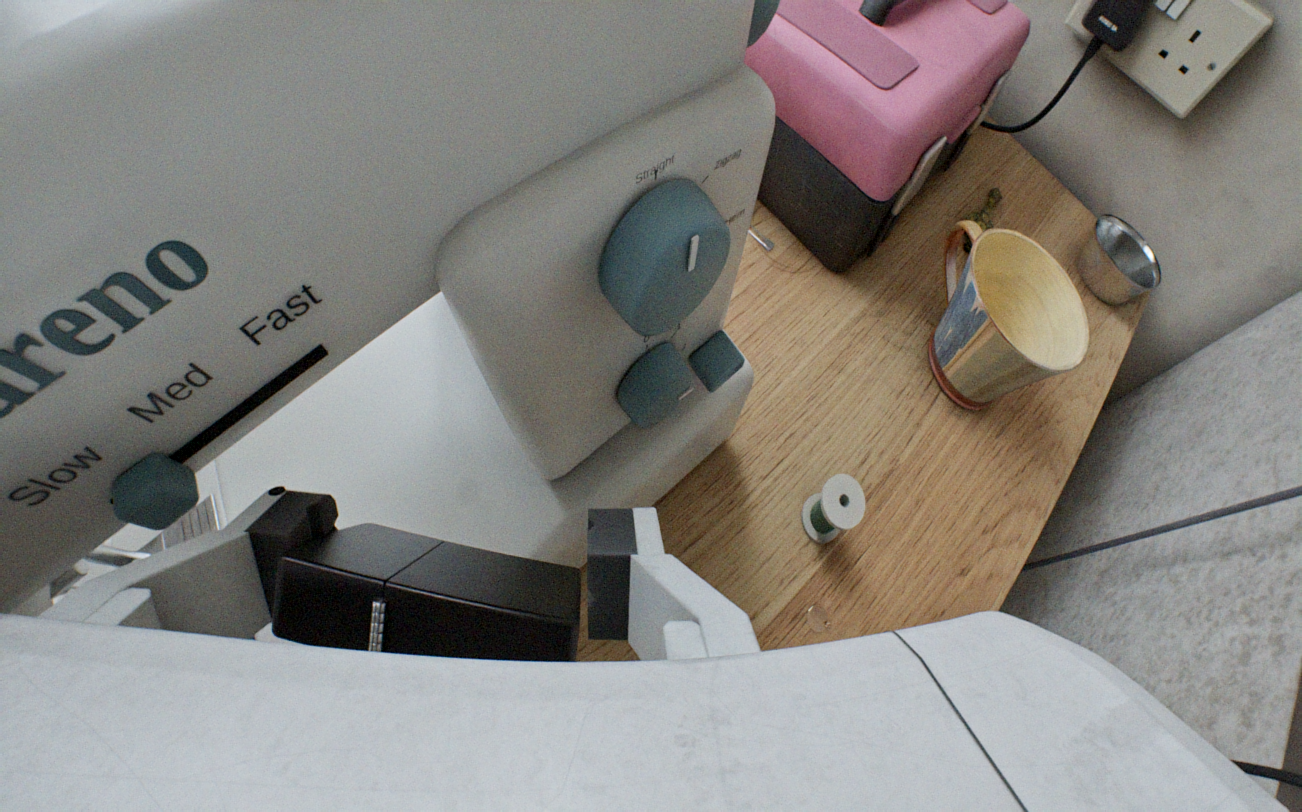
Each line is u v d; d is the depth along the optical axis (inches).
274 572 2.92
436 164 3.42
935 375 13.66
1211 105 13.19
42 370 2.13
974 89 12.43
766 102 5.11
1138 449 15.72
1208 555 9.61
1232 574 8.65
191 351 2.81
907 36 12.04
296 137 2.53
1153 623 9.79
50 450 2.41
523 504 8.35
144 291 2.35
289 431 8.48
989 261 12.52
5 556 2.52
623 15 3.64
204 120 2.14
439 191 3.60
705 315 7.76
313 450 8.37
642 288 4.51
